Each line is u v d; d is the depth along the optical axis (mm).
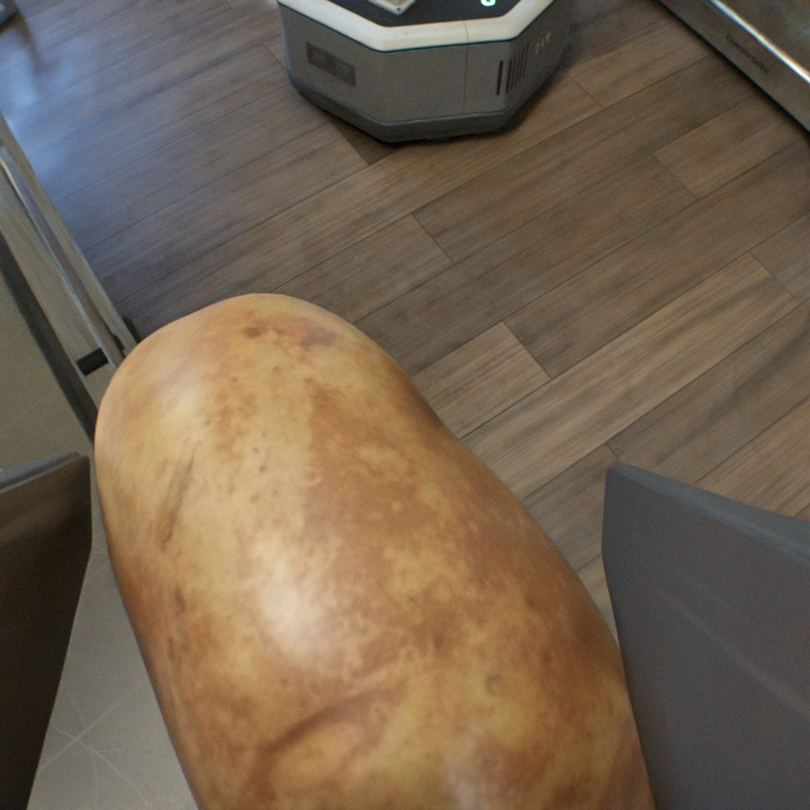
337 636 74
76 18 1530
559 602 90
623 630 94
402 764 72
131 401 90
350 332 98
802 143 1426
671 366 1239
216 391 85
